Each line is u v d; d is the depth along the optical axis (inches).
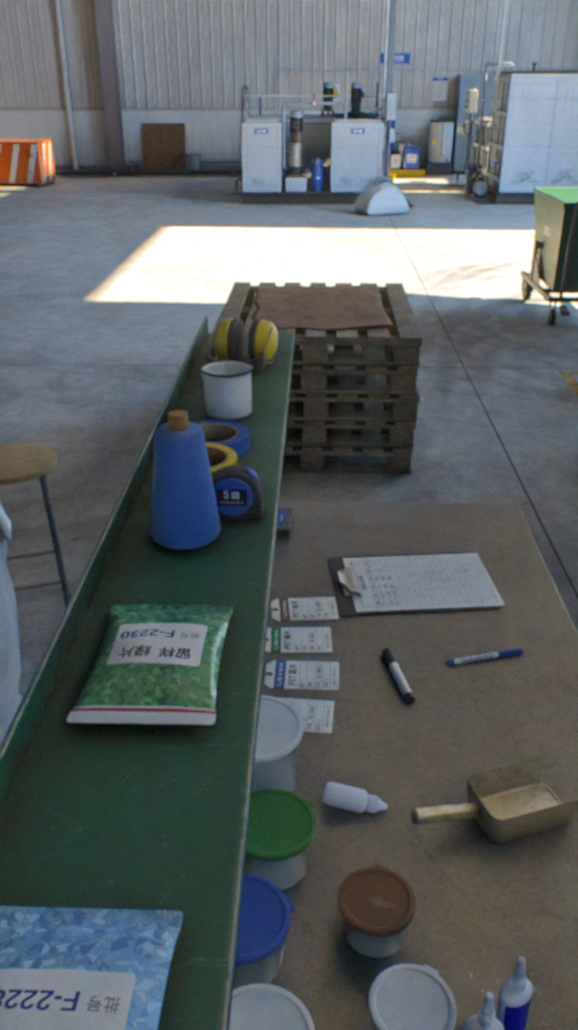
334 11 654.93
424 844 45.99
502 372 227.63
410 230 437.84
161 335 261.34
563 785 49.78
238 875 24.36
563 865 44.74
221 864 24.69
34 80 683.63
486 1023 33.65
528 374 226.04
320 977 39.22
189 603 36.93
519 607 66.47
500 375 225.36
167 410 55.29
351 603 66.83
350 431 175.23
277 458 50.93
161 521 40.05
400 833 46.66
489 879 43.97
